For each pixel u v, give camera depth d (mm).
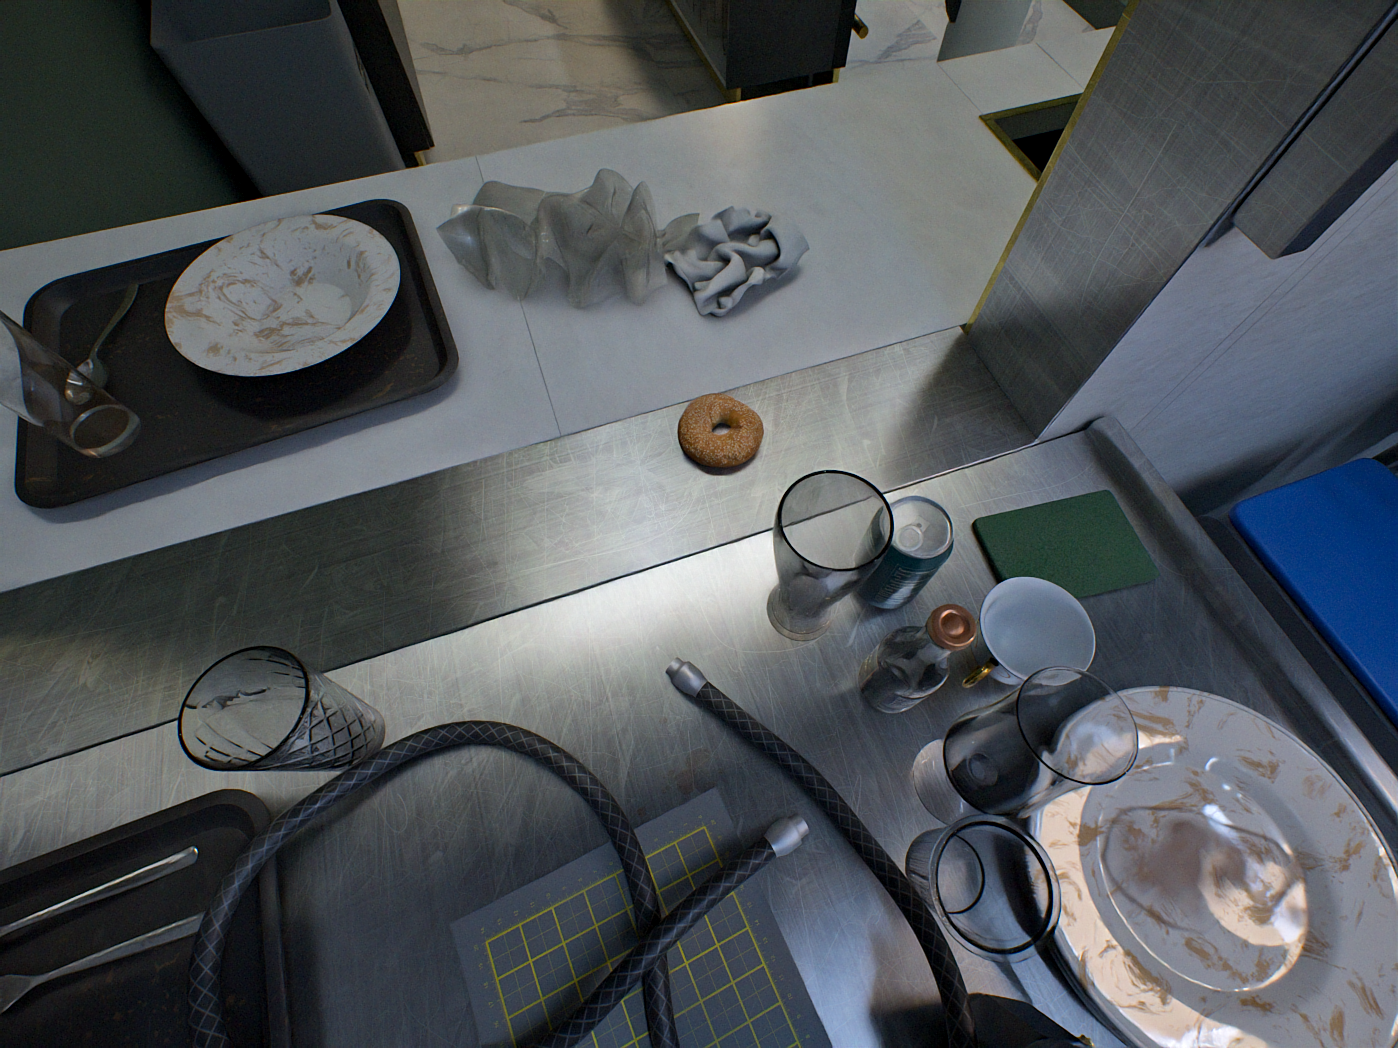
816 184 837
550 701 538
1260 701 545
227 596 572
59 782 505
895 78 948
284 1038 417
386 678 545
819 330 723
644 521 611
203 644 552
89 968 446
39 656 546
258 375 616
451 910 469
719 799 502
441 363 684
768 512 617
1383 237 533
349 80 1649
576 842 490
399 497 620
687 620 571
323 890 474
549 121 2378
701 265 739
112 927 457
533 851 487
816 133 886
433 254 771
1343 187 364
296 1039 435
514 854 486
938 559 484
